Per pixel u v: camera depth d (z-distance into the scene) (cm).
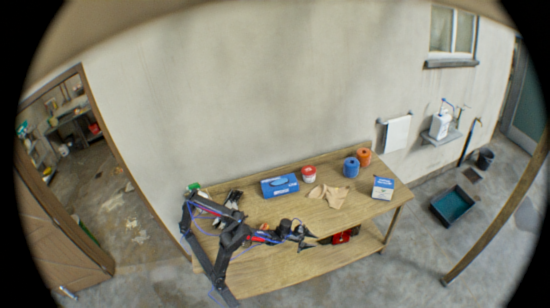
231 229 98.5
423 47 150.4
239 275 186.2
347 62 143.0
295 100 149.2
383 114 178.4
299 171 180.3
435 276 172.2
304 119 159.7
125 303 174.6
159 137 134.5
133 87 111.2
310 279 196.6
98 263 182.7
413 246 203.8
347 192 158.5
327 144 178.9
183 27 102.6
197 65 117.7
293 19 117.5
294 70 136.8
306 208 152.5
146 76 110.7
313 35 126.4
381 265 195.8
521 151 274.8
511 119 290.7
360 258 205.9
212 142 148.8
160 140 135.8
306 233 121.5
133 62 103.2
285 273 184.7
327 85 149.3
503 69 199.2
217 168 161.6
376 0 120.1
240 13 107.6
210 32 109.1
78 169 378.6
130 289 188.9
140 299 180.9
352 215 143.5
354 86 155.4
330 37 129.7
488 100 222.3
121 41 93.6
